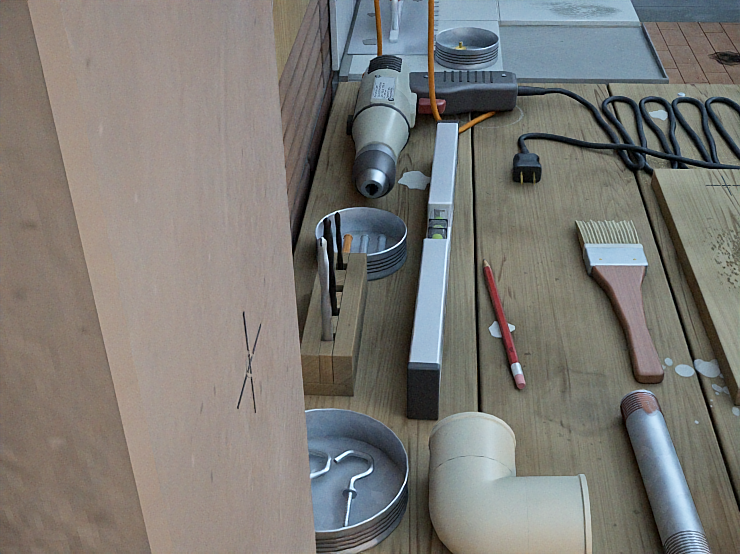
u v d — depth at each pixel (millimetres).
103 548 236
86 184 180
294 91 958
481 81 1113
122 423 211
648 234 917
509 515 569
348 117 1058
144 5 207
